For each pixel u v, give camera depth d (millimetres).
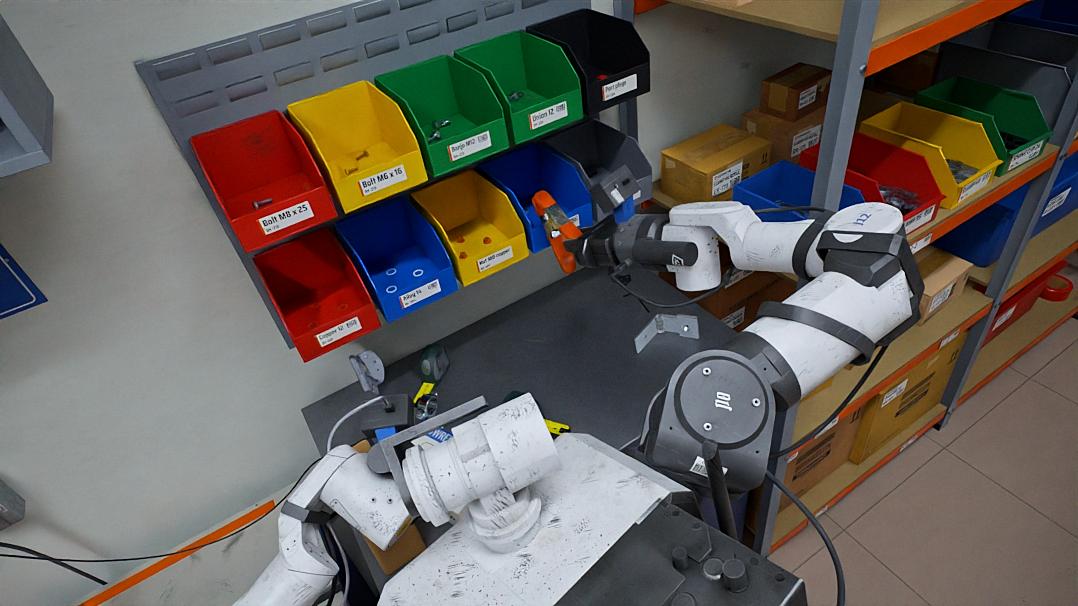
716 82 1544
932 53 1687
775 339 623
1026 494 1925
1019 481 1960
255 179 1045
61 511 1182
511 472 469
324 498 715
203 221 1061
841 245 675
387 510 700
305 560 678
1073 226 1954
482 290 1471
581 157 1395
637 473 545
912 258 668
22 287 965
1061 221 1979
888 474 2035
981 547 1822
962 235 1864
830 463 1878
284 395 1321
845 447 1879
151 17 888
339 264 1206
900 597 1747
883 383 1613
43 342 1021
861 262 645
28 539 1174
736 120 1651
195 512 1346
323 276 1200
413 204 1218
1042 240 1922
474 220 1319
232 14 938
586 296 1510
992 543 1827
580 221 1231
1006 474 1983
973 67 1617
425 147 984
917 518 1912
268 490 1424
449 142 993
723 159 1398
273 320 1221
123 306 1060
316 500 718
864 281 637
